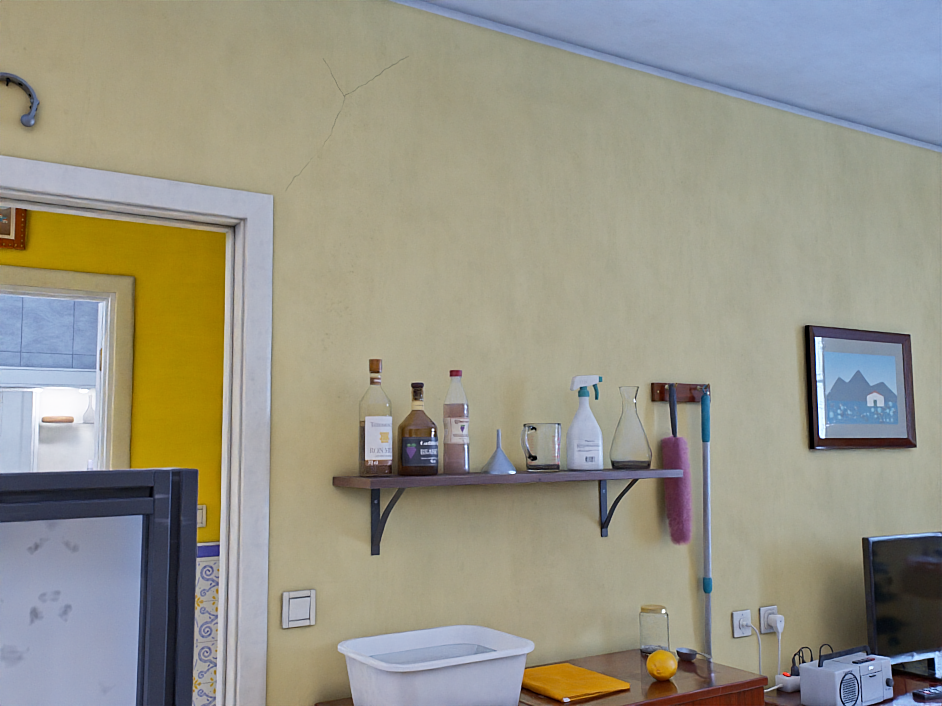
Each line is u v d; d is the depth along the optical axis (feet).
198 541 11.668
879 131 12.110
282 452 7.354
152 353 11.568
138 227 11.615
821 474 10.885
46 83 6.661
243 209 7.312
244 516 7.099
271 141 7.541
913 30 9.206
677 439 9.433
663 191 9.906
